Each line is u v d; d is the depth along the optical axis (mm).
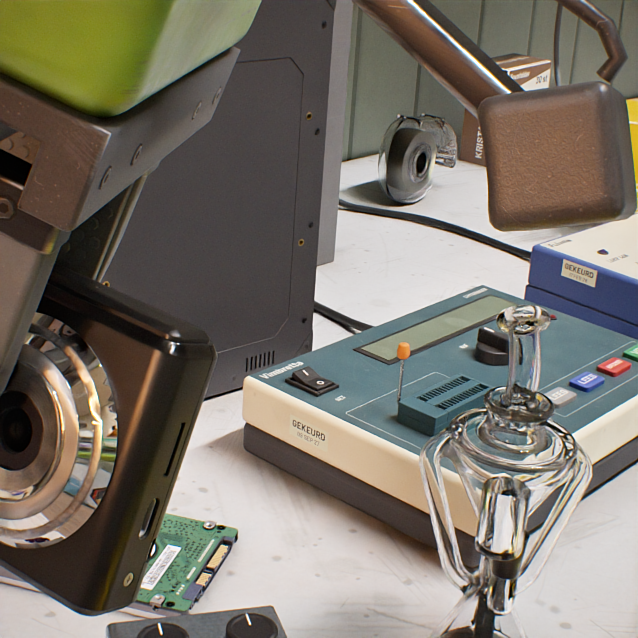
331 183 919
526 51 1395
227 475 643
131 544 253
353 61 1189
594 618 547
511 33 1363
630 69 1577
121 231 291
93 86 202
